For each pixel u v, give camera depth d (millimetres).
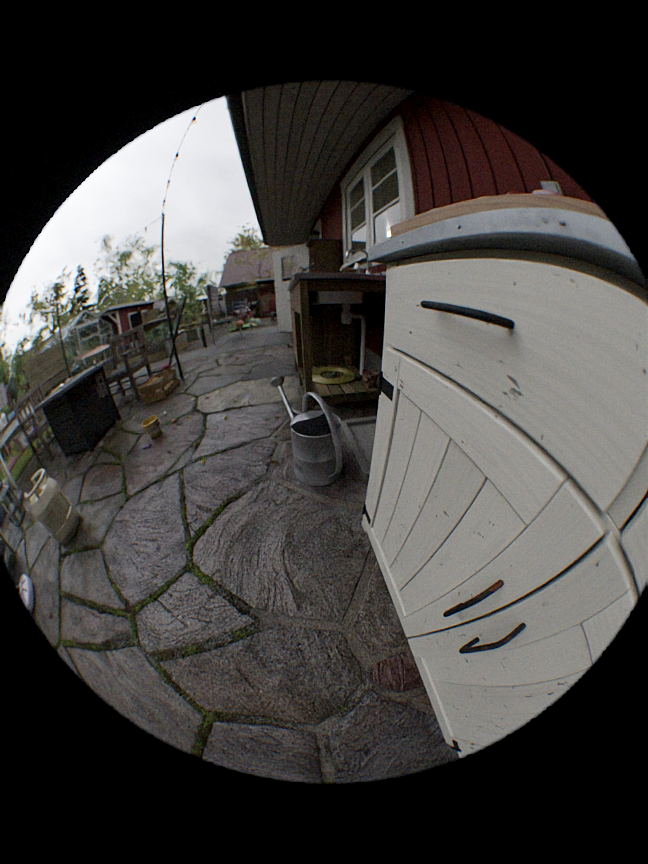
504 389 152
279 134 417
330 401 1385
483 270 131
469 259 141
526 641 75
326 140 562
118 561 515
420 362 300
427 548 315
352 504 884
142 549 606
